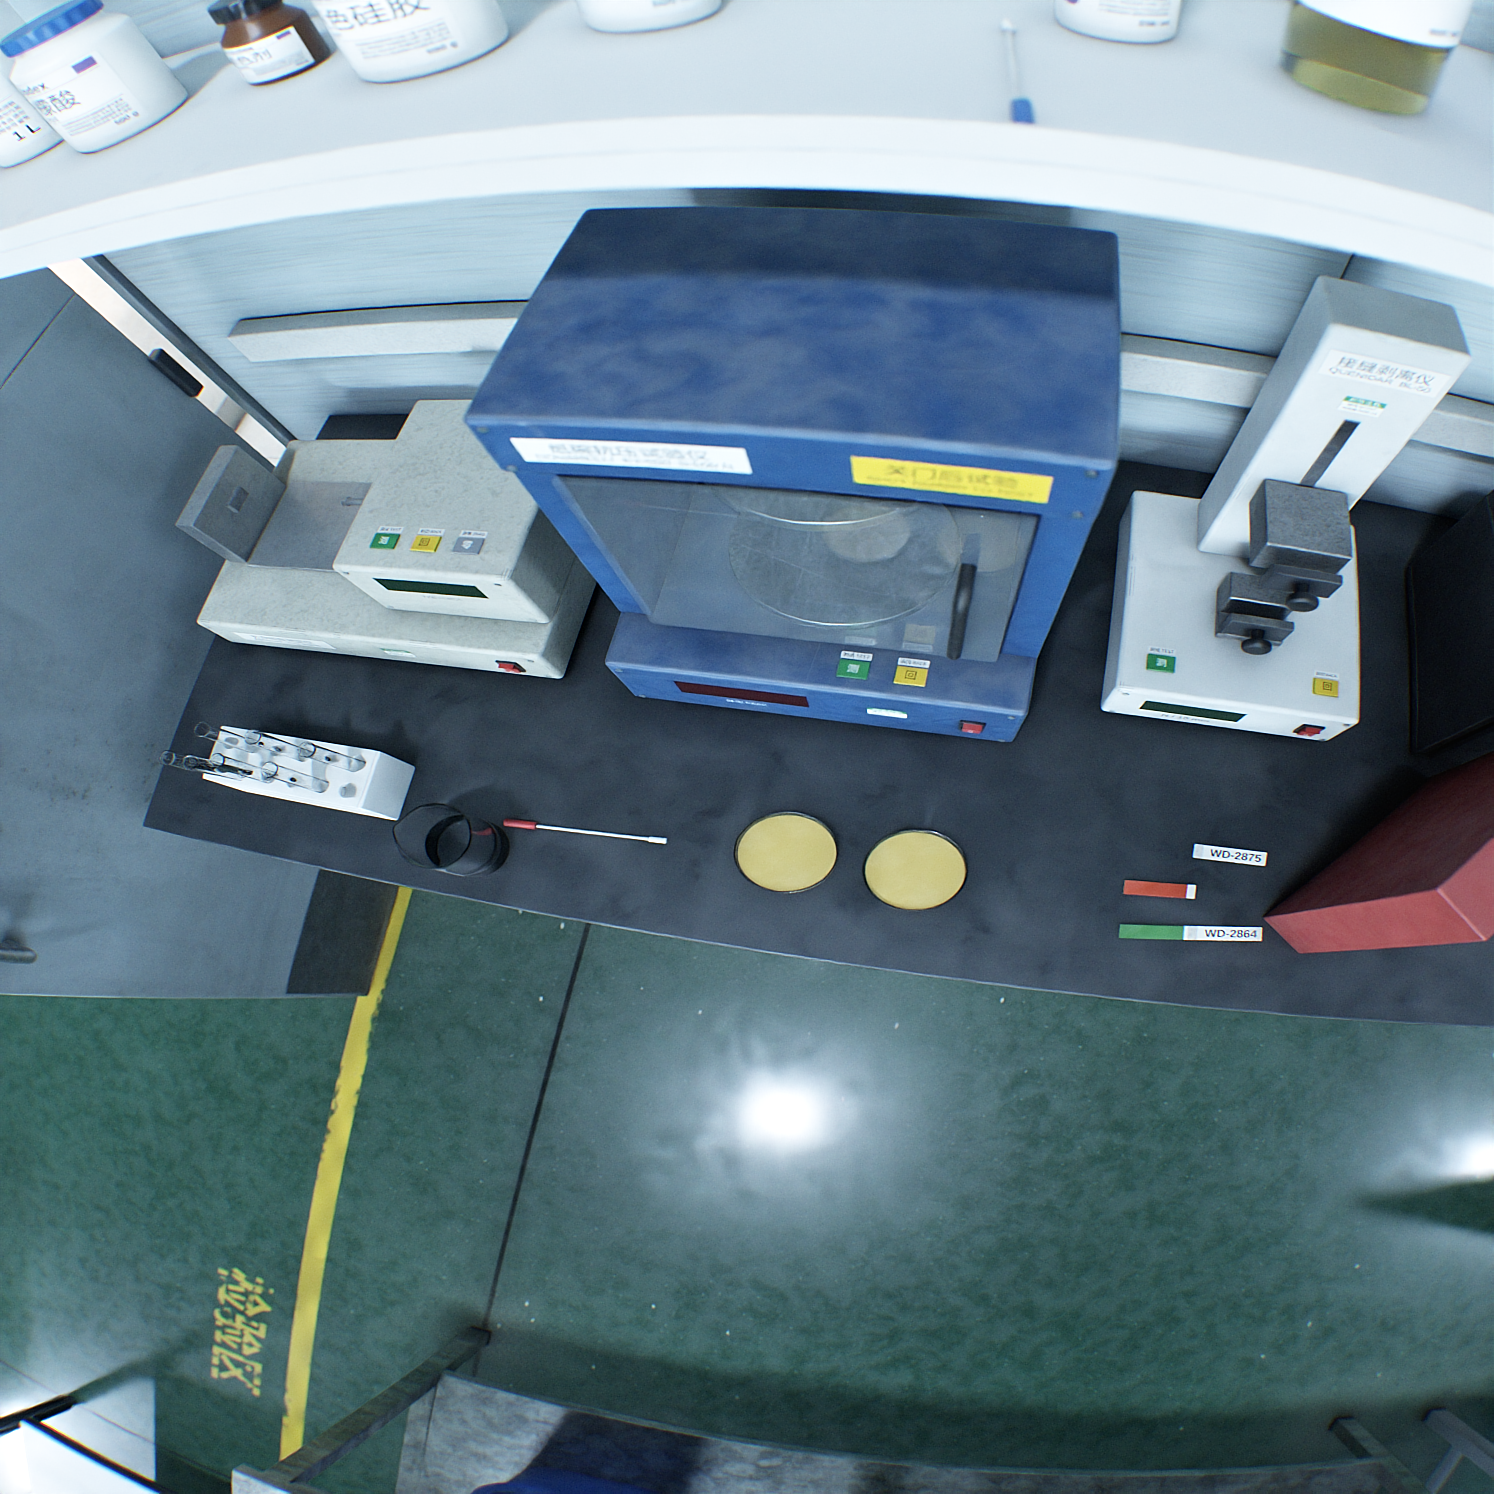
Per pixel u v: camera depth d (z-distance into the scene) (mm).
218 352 1001
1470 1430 998
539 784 936
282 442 1229
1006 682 785
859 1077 1597
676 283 532
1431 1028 1463
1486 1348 1180
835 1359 1411
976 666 793
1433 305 478
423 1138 1648
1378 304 482
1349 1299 1299
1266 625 756
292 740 906
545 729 954
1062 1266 1424
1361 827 815
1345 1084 1459
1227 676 791
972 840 865
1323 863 810
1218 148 287
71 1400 1460
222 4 338
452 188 350
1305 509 664
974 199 626
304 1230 1604
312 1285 1559
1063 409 467
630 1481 1149
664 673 833
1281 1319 1310
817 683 806
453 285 840
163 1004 1800
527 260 789
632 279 538
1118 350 479
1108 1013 1575
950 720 830
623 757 934
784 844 882
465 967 1750
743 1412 1386
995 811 870
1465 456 788
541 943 1748
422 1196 1608
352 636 924
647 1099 1629
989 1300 1419
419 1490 1162
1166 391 788
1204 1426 1242
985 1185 1500
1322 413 573
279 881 1428
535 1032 1694
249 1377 1487
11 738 880
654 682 870
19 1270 1614
